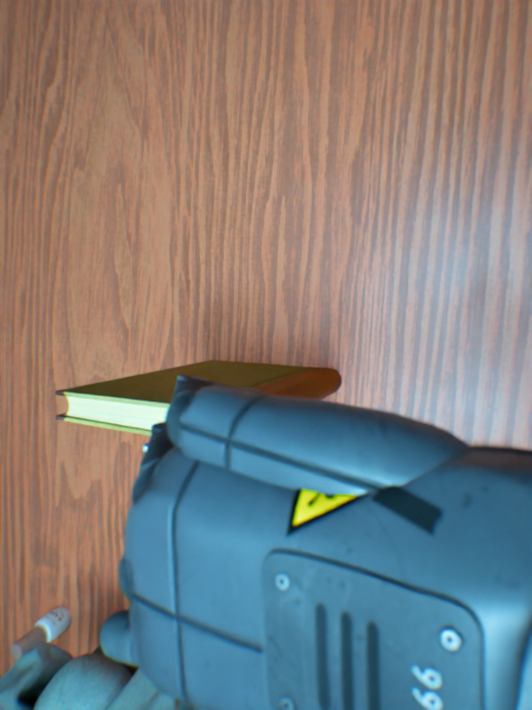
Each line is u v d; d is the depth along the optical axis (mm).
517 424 459
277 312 543
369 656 89
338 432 105
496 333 460
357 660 90
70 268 653
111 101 606
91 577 681
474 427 474
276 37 519
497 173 449
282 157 527
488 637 78
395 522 92
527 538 82
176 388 149
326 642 94
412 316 488
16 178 677
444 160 465
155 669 123
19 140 670
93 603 684
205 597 110
